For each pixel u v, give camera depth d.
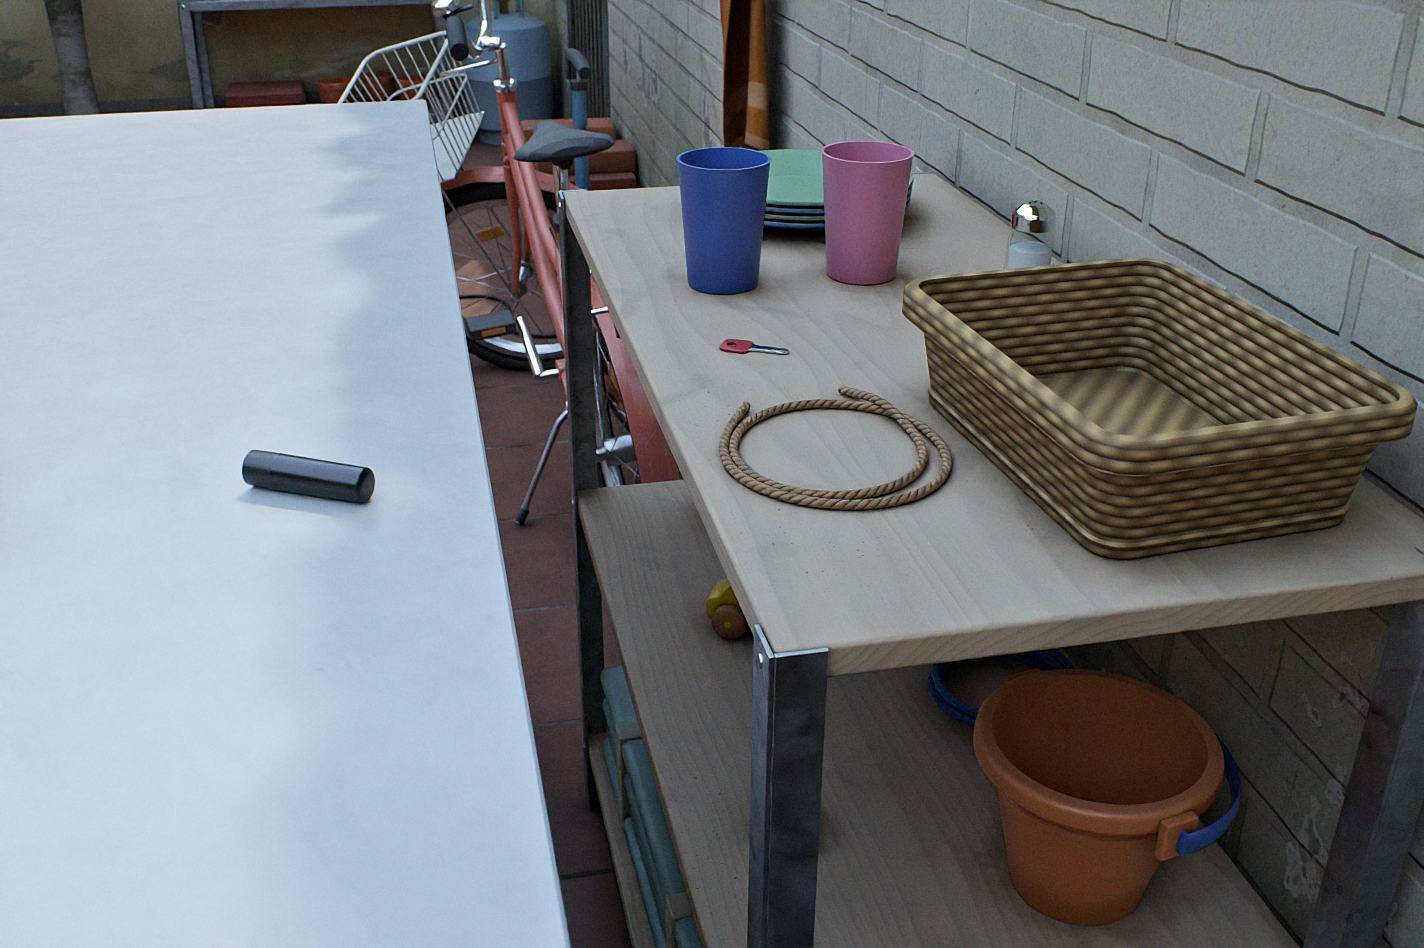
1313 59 0.873
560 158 1.988
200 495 0.697
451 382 0.829
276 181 1.245
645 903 1.433
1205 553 0.753
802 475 0.835
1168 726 0.986
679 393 0.946
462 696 0.545
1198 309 0.915
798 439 0.881
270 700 0.542
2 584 0.618
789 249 1.239
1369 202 0.834
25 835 0.470
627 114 3.589
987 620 0.692
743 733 1.162
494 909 0.442
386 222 1.130
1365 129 0.831
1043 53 1.243
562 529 2.388
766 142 2.102
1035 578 0.728
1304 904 0.966
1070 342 0.961
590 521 1.493
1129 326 0.969
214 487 0.705
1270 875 1.005
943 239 1.269
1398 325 0.819
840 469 0.843
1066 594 0.714
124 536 0.658
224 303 0.953
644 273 1.176
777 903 0.733
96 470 0.721
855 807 1.078
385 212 1.156
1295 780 0.964
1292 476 0.746
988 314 0.936
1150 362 0.964
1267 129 0.928
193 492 0.699
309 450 0.744
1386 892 0.842
